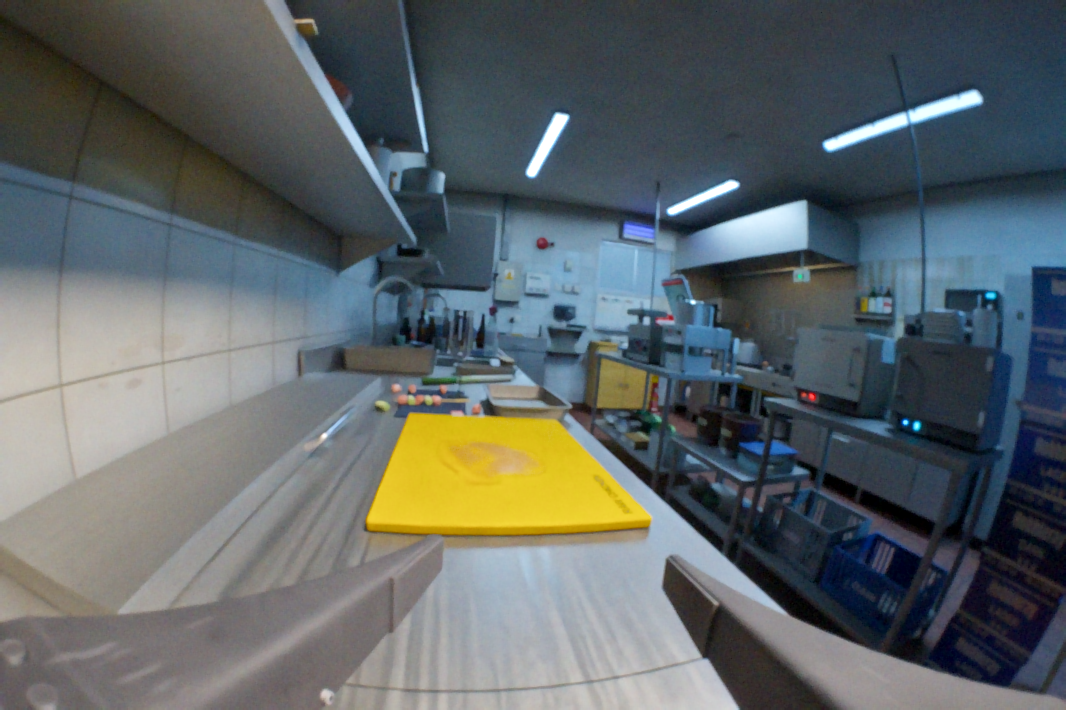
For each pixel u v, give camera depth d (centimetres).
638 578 30.3
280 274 81.5
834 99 153.9
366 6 52.9
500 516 37.6
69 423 23.8
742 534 163.2
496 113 253.7
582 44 165.6
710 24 130.1
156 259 38.2
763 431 349.4
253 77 28.7
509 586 28.6
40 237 17.3
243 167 53.9
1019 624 39.4
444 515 36.6
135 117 26.4
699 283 515.7
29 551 10.9
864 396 119.4
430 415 74.0
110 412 31.1
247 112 35.8
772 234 318.4
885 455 204.5
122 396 33.4
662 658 20.8
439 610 24.8
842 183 256.1
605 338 497.9
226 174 51.5
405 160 223.6
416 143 124.6
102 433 29.4
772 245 319.5
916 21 68.9
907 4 63.6
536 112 249.0
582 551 34.5
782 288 401.1
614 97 217.2
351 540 32.0
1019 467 57.6
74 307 24.1
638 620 24.8
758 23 118.8
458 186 431.2
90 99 18.0
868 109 148.1
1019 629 38.5
